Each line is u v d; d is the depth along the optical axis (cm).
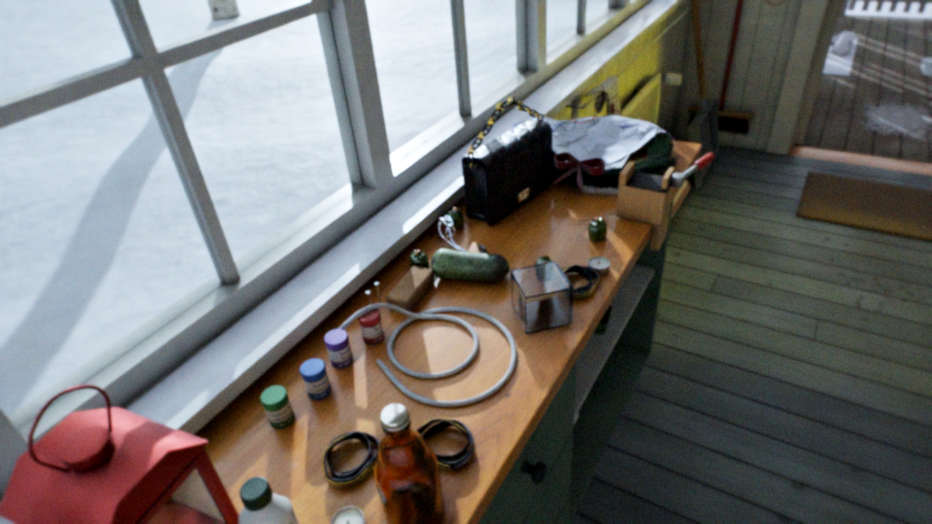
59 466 54.2
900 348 192.7
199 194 87.7
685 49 306.1
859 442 165.7
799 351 195.3
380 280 111.1
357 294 108.2
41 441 59.1
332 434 82.5
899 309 207.4
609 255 111.5
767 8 277.7
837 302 212.9
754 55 290.9
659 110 293.1
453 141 141.1
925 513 147.8
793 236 247.9
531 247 115.9
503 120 155.6
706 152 297.5
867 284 219.5
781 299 216.7
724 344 200.7
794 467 161.1
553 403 96.3
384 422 60.4
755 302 216.6
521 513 96.2
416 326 99.6
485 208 121.8
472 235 121.1
